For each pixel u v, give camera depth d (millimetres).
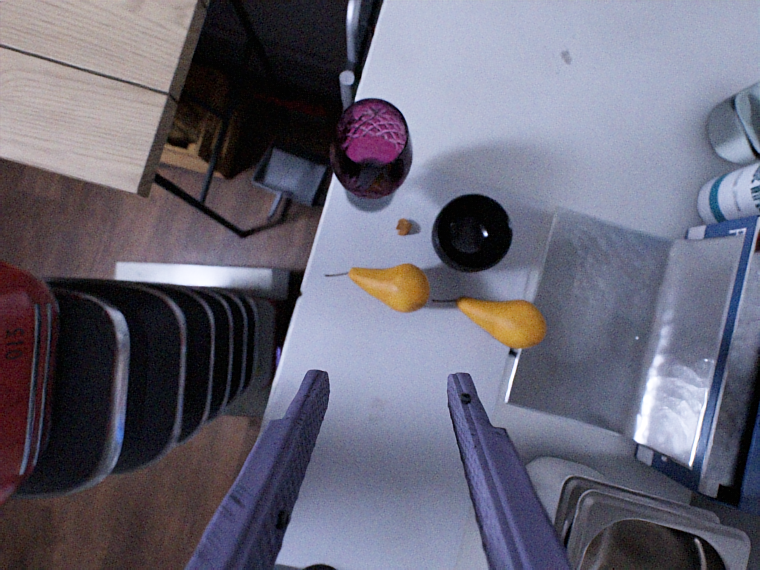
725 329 326
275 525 92
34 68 356
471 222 372
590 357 387
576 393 384
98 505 1053
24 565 1036
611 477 382
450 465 373
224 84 950
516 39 401
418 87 393
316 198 1127
